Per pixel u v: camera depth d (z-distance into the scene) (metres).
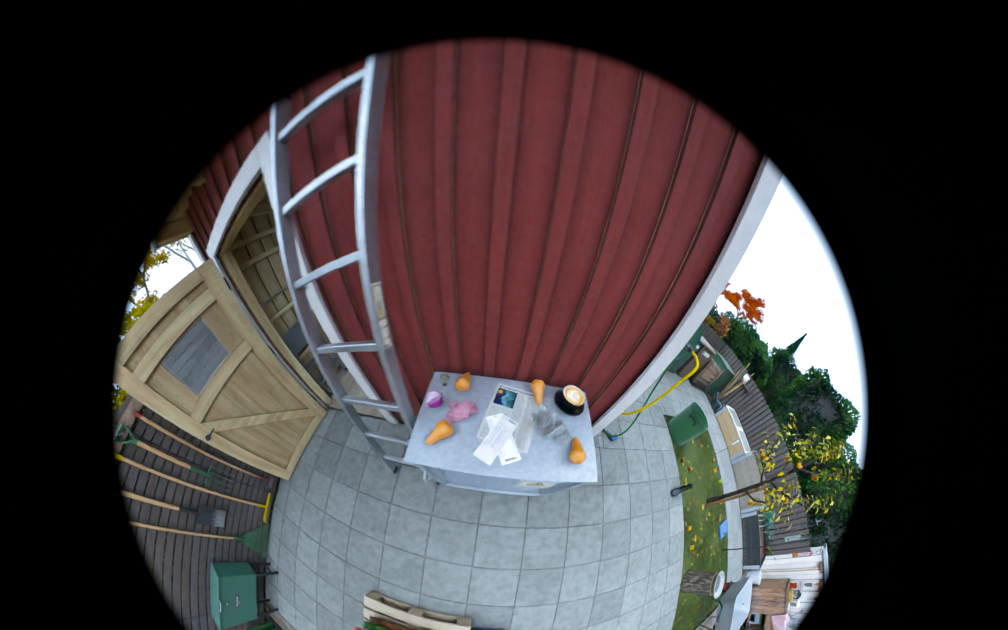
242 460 0.457
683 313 0.349
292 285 0.234
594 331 0.574
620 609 0.580
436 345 0.751
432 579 0.842
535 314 0.550
